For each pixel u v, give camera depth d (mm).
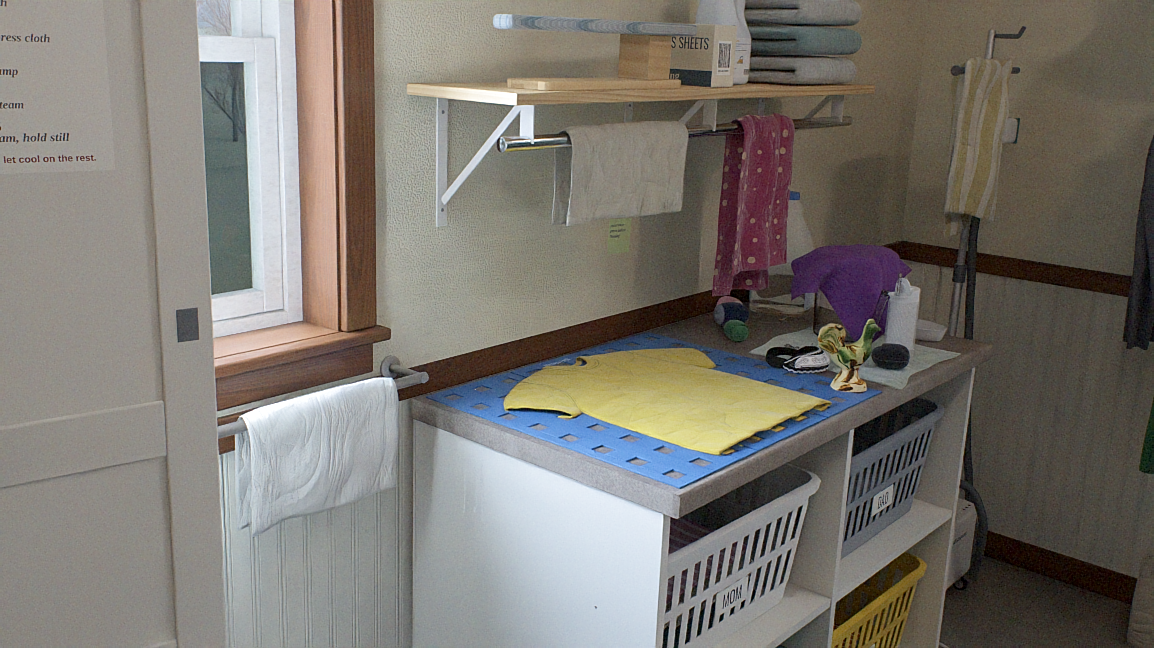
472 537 1946
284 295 1883
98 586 1313
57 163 1182
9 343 1193
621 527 1706
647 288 2501
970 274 3110
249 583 1811
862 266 2409
